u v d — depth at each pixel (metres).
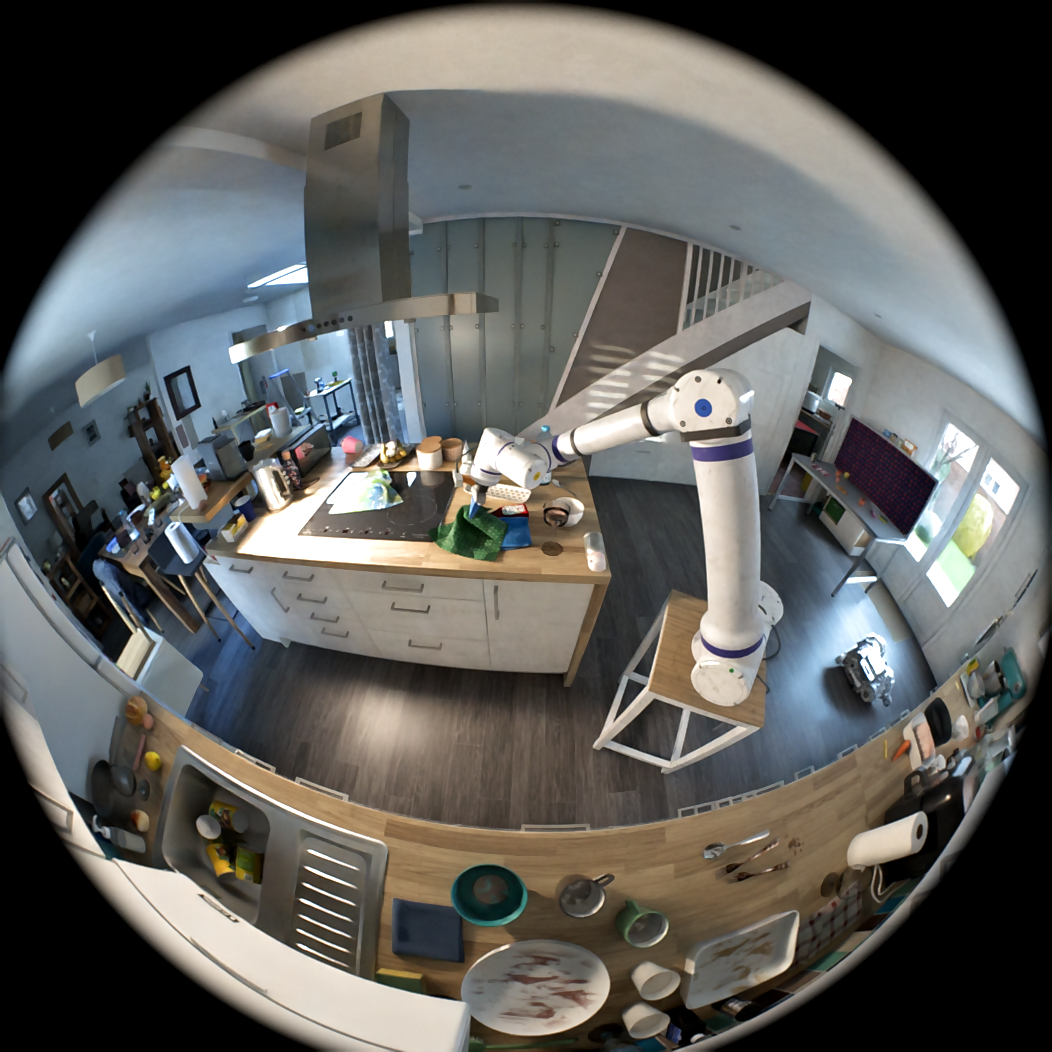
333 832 0.415
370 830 0.439
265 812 0.403
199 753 0.449
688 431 0.456
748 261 1.598
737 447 0.417
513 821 1.073
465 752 1.323
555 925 0.304
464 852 0.429
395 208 0.615
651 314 2.183
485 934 0.287
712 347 2.257
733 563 0.499
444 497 1.329
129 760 0.308
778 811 0.404
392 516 1.226
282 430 1.526
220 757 0.466
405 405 2.820
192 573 1.155
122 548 1.213
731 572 0.508
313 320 0.657
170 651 1.053
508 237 1.819
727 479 0.445
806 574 2.207
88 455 1.855
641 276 1.961
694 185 0.746
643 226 1.619
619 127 0.434
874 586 2.024
